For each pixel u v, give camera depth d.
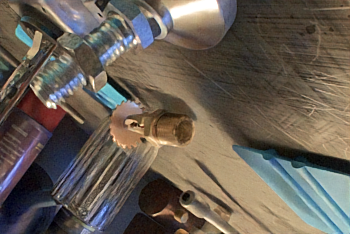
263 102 0.163
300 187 0.208
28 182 0.600
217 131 0.234
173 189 0.593
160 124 0.240
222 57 0.151
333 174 0.167
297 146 0.180
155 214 0.575
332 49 0.108
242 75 0.154
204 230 0.468
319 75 0.122
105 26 0.119
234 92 0.172
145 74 0.226
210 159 0.306
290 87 0.139
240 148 0.216
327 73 0.119
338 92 0.124
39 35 0.167
